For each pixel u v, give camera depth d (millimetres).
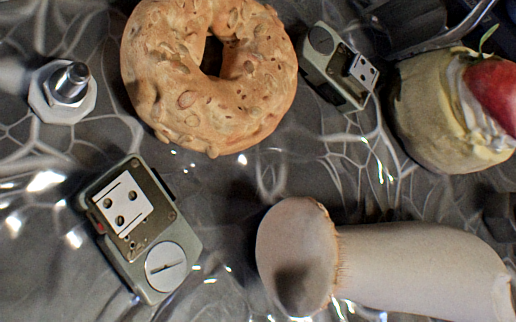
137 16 201
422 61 280
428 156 273
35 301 166
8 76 190
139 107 196
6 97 186
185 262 181
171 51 192
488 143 253
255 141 207
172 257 179
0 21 196
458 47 284
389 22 313
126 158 185
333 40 266
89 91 188
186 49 201
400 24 308
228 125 197
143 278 172
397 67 296
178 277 177
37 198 178
